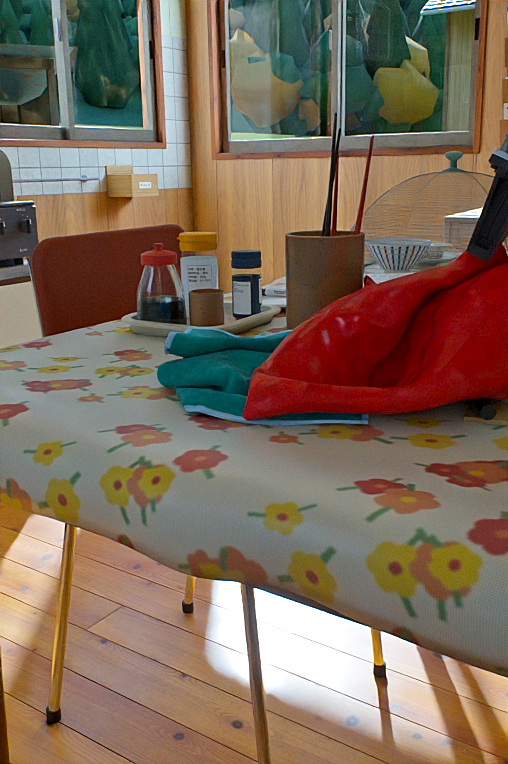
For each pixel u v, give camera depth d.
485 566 0.368
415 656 1.455
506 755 1.208
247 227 3.542
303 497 0.441
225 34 3.438
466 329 0.571
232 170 3.518
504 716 1.293
